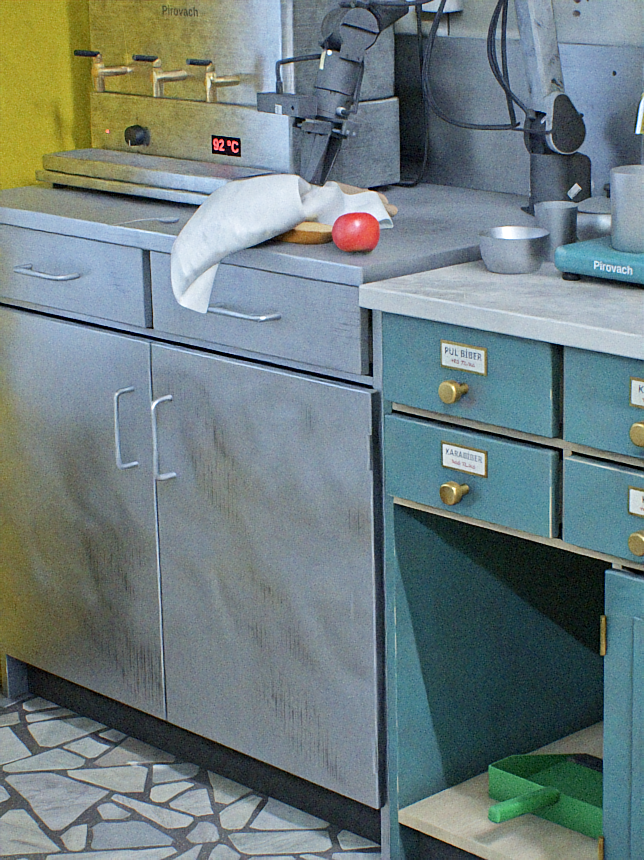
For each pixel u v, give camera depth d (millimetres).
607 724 2675
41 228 3342
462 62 3428
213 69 3304
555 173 3173
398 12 3017
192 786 3380
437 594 3003
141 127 3542
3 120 3616
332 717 3091
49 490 3501
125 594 3403
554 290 2755
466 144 3456
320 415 2984
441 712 3053
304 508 3047
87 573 3468
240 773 3375
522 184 3386
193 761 3459
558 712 3241
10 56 3604
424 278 2853
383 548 2971
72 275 3322
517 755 3087
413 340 2793
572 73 3270
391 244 2992
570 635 3229
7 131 3625
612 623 2637
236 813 3278
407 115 3539
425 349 2780
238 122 3365
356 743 3063
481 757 3132
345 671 3050
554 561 3172
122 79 3554
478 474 2753
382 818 3083
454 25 3441
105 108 3602
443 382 2721
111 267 3265
